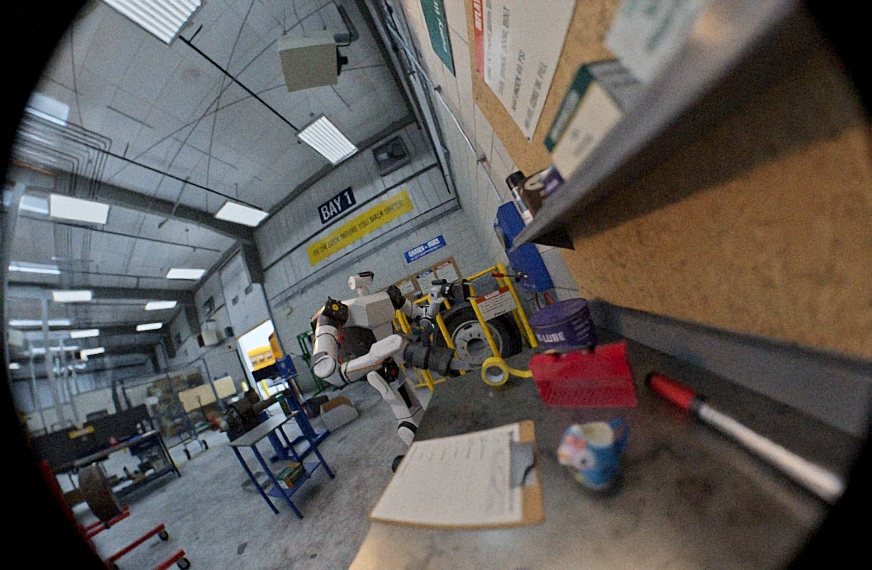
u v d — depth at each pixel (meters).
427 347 0.664
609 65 0.154
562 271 0.864
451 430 0.474
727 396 0.162
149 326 5.050
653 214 0.281
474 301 1.998
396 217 5.217
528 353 0.725
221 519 0.805
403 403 0.944
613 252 0.441
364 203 5.381
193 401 3.990
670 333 0.315
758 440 0.073
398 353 0.667
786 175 0.064
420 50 1.137
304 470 1.323
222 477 1.521
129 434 1.116
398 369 1.058
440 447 0.417
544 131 0.479
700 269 0.220
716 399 0.174
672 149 0.162
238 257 6.364
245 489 1.288
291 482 1.147
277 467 1.745
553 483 0.227
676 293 0.285
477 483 0.282
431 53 0.984
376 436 2.046
